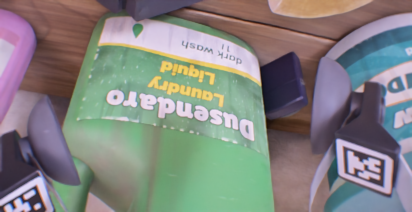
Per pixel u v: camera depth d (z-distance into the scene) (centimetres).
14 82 27.3
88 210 33.6
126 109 22.3
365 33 29.0
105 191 24.3
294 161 43.3
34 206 11.8
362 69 27.4
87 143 21.4
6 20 28.3
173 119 22.9
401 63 25.3
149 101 23.1
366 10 28.9
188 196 20.1
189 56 26.9
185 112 23.6
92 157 21.9
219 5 28.8
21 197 11.3
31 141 13.5
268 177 24.3
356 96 13.6
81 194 21.7
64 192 21.1
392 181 10.7
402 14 28.5
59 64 34.3
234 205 20.9
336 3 25.1
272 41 31.8
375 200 22.7
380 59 26.6
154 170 20.4
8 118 37.3
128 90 23.2
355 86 27.2
